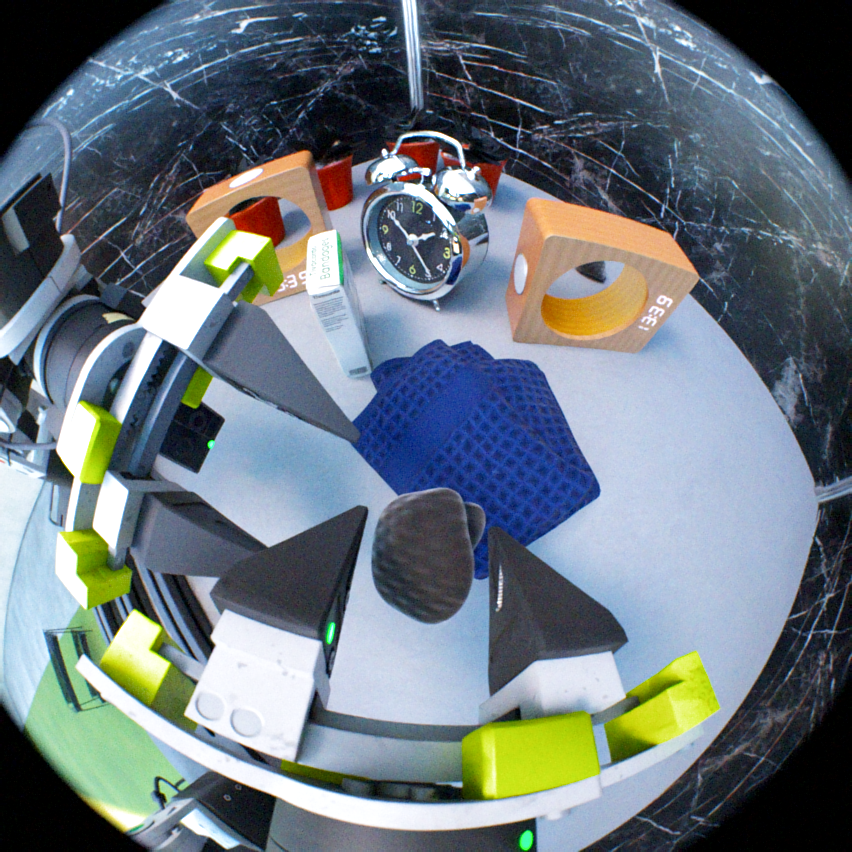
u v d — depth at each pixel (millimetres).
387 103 339
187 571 74
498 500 174
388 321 278
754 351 233
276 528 216
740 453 210
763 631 126
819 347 117
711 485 203
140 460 77
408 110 373
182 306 74
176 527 74
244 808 59
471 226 201
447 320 275
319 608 53
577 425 233
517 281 224
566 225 154
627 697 52
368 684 171
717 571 172
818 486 159
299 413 95
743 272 189
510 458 182
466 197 167
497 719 53
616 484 214
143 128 126
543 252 165
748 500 191
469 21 135
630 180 245
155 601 163
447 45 202
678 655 150
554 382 248
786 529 165
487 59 202
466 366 208
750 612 144
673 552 188
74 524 57
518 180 391
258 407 254
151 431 80
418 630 186
